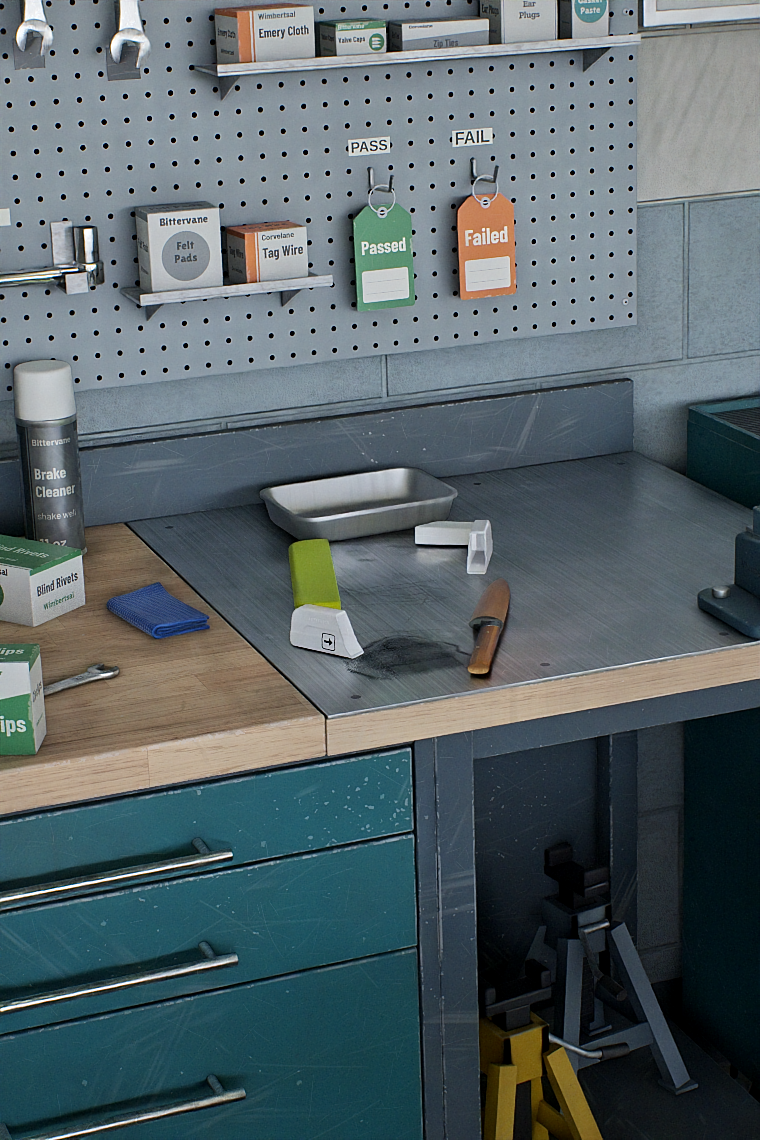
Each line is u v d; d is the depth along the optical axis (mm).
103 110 2558
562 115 2759
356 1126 2303
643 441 2952
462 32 2607
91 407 2674
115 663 2264
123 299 2625
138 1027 2184
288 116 2637
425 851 2245
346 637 2274
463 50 2600
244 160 2632
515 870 3022
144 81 2566
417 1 2655
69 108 2544
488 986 2502
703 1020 3090
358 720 2133
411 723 2154
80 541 2582
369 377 2790
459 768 2233
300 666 2240
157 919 2159
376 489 2749
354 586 2462
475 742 2237
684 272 2906
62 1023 2156
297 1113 2274
